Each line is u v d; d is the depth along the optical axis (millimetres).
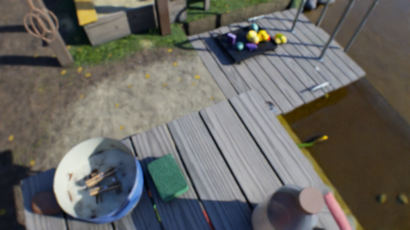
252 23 2232
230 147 620
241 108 691
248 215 528
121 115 1600
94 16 1778
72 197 526
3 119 1528
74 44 1969
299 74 1891
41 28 1491
